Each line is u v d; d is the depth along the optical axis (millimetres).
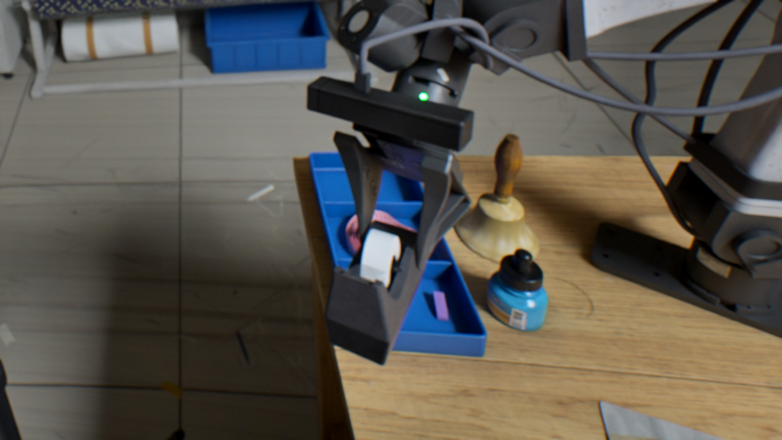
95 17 2625
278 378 1516
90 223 1956
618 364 730
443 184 591
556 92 2147
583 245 845
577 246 844
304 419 1442
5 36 2541
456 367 742
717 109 547
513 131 2032
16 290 1806
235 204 1934
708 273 756
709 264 751
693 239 770
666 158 939
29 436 1497
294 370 1525
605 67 2215
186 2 2324
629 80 2152
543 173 940
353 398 728
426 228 619
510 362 743
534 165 953
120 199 2016
